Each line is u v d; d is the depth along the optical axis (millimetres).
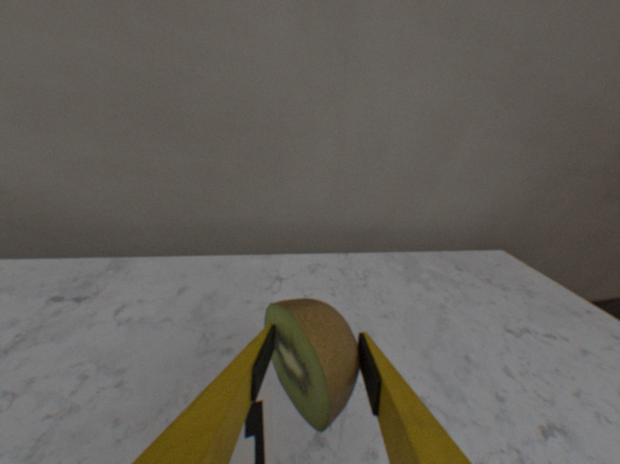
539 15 350
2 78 257
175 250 436
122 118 304
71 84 273
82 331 231
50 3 235
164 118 315
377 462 175
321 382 77
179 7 259
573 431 215
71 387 188
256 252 485
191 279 319
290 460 169
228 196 400
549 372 269
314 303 100
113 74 277
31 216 345
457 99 397
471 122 428
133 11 252
